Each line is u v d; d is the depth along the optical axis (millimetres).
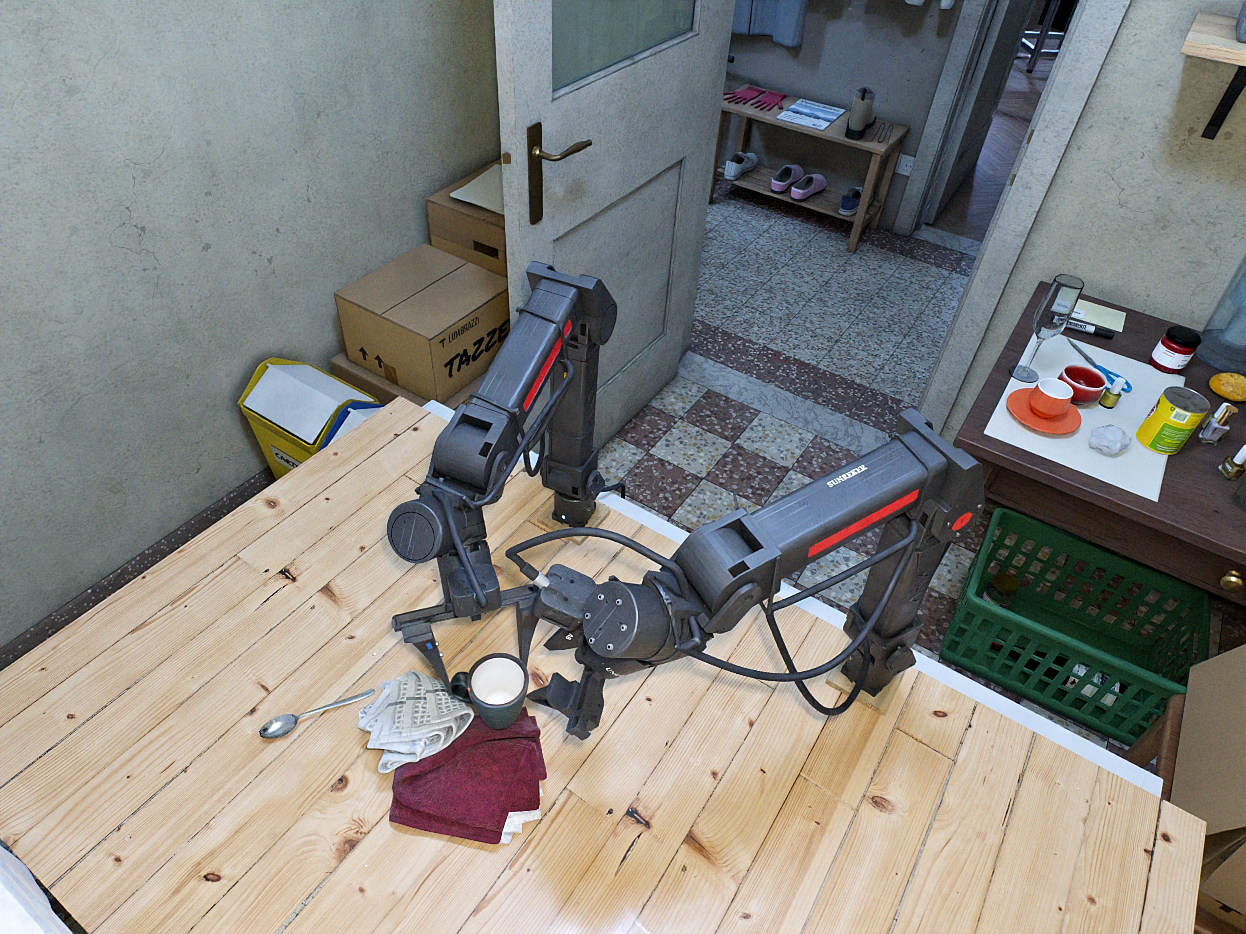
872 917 863
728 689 1054
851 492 702
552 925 842
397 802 908
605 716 1017
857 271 3391
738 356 2905
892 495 701
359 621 1101
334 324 2257
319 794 928
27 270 1534
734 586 658
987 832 935
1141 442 1487
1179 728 1397
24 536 1750
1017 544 2073
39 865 858
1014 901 882
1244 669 1256
